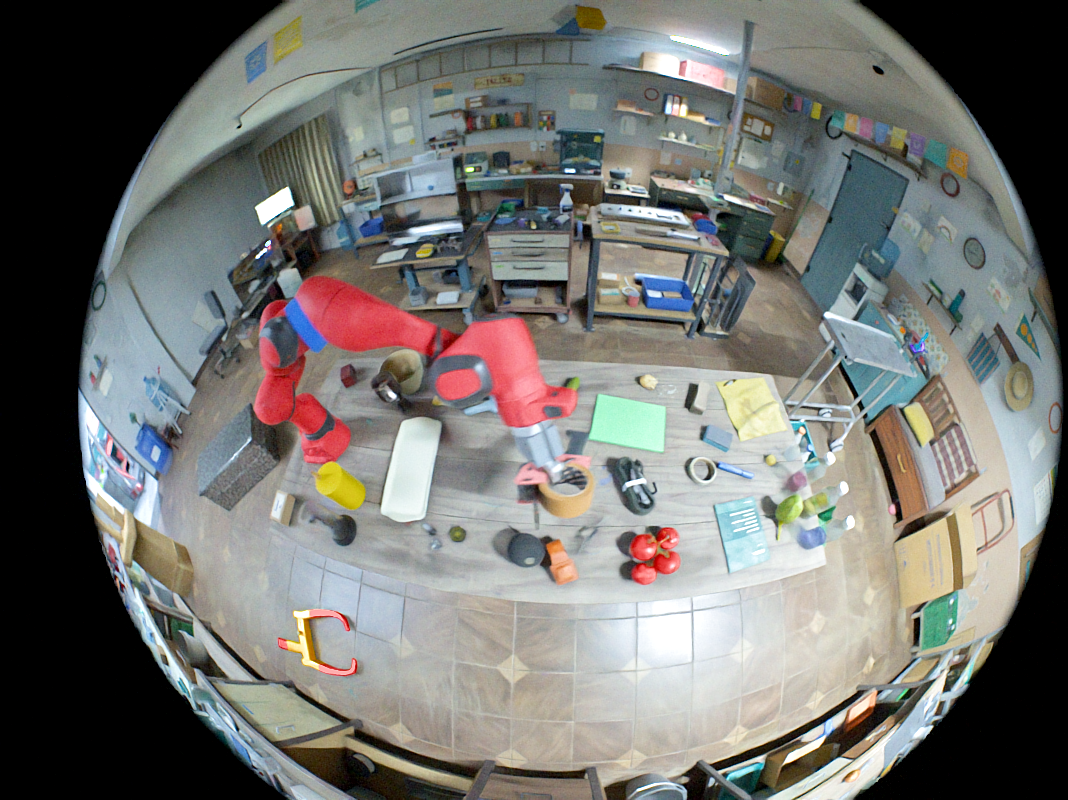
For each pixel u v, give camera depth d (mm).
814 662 899
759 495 828
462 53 1641
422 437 908
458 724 804
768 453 916
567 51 1739
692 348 2289
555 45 1669
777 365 2242
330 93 1545
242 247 2338
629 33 1411
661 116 2354
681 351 2261
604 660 1081
